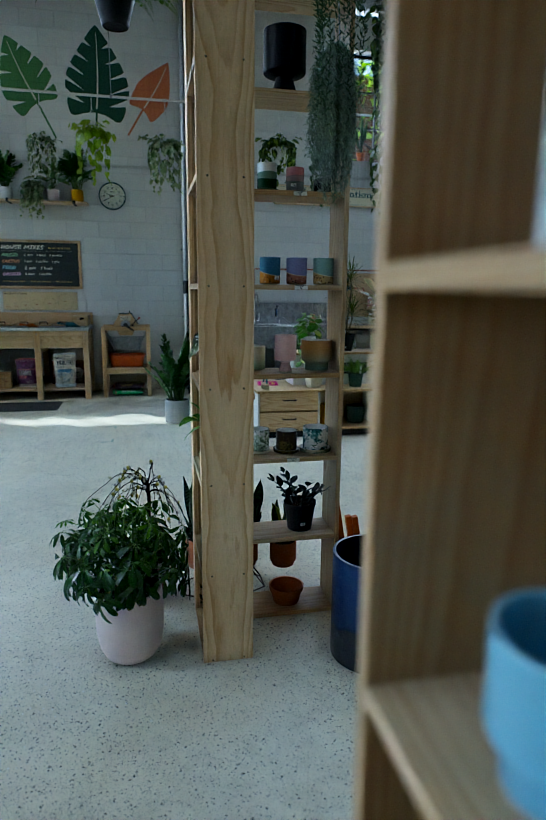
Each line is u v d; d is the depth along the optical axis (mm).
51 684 2086
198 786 1664
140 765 1735
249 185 1911
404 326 440
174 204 7870
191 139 2188
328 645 2330
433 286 355
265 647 2313
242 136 1877
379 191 431
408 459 462
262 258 2300
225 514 2113
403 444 459
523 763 351
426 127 415
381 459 457
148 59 7471
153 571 2150
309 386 5610
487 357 459
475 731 445
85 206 7650
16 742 1819
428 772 407
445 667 508
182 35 7428
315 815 1575
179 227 7939
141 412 6688
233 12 1803
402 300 436
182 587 2054
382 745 510
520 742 351
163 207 7849
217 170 1882
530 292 456
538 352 468
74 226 7669
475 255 309
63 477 4368
